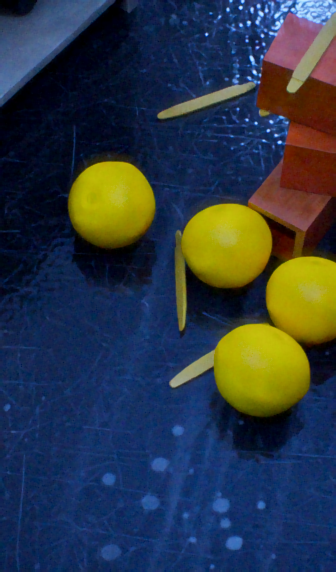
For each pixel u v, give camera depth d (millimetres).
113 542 1175
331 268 1247
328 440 1236
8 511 1191
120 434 1237
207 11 1559
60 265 1347
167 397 1260
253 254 1268
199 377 1273
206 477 1213
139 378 1272
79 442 1232
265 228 1286
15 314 1313
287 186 1317
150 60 1513
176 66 1508
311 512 1194
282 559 1168
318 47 1231
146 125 1457
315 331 1240
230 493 1204
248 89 1484
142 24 1546
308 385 1214
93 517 1189
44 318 1310
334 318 1231
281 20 1552
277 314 1246
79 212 1308
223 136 1449
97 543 1175
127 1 1540
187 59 1514
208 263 1271
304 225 1293
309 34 1244
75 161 1426
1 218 1381
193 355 1288
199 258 1275
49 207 1390
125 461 1221
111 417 1247
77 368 1278
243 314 1316
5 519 1187
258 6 1565
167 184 1410
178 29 1542
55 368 1277
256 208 1311
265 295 1329
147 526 1185
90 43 1527
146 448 1229
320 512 1194
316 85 1221
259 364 1180
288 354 1192
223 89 1483
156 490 1205
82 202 1305
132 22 1547
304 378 1201
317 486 1209
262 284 1337
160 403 1257
